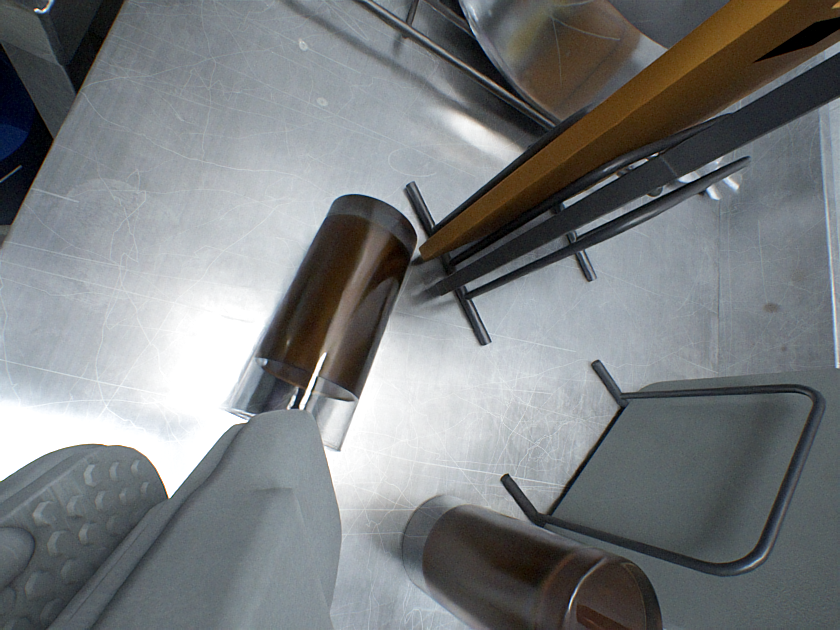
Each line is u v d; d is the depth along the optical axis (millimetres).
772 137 488
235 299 258
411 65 346
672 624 211
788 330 418
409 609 275
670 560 227
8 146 906
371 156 316
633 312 420
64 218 227
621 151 242
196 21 274
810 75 114
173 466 231
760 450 260
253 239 269
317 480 61
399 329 304
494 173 368
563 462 351
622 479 312
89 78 243
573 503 323
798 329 411
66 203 228
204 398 242
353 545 266
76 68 314
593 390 379
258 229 271
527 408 343
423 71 351
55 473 54
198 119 265
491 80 354
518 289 359
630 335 412
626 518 280
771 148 486
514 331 350
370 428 283
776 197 465
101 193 236
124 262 236
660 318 437
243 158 274
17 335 211
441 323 320
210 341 248
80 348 221
